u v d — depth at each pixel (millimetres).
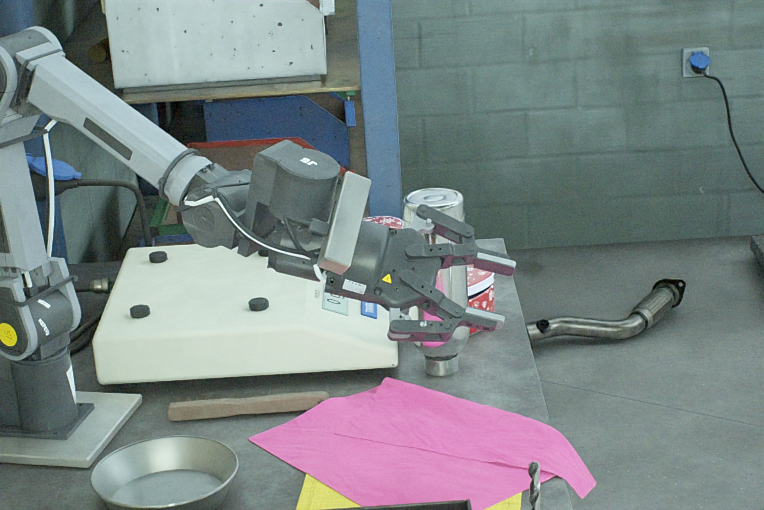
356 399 1760
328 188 1426
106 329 1804
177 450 1629
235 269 1962
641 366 3896
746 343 3987
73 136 2734
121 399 1774
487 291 1922
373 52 2214
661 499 3282
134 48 2286
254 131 3450
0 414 1716
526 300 4337
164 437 1631
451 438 1656
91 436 1692
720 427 3568
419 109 4559
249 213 1460
